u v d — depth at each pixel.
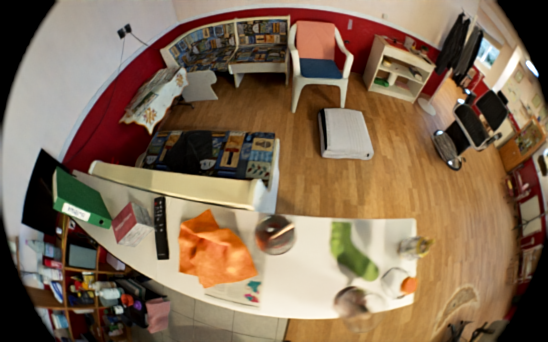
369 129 1.597
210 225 0.470
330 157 1.444
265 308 0.360
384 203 1.247
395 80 1.868
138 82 1.213
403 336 0.658
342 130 1.432
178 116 1.812
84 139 0.722
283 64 1.545
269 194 0.833
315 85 1.930
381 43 1.311
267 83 1.973
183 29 1.549
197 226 0.464
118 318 0.625
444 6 0.542
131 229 0.373
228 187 0.502
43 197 0.292
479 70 1.570
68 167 0.578
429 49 1.226
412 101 1.804
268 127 1.637
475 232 0.935
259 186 0.539
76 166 0.662
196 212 0.491
